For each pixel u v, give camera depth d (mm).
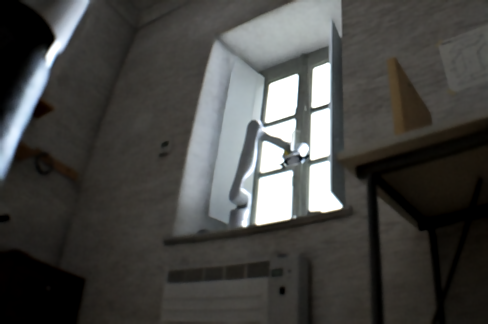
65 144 2574
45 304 1668
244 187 2382
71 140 2634
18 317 1490
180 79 2768
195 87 2625
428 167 1090
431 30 2036
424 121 1441
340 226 1597
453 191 1216
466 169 1115
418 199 1241
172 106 2615
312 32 2913
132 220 2121
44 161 2349
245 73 2854
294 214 2216
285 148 2188
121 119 2826
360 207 1614
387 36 2143
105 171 2529
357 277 1432
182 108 2550
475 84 1737
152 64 3095
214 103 2641
